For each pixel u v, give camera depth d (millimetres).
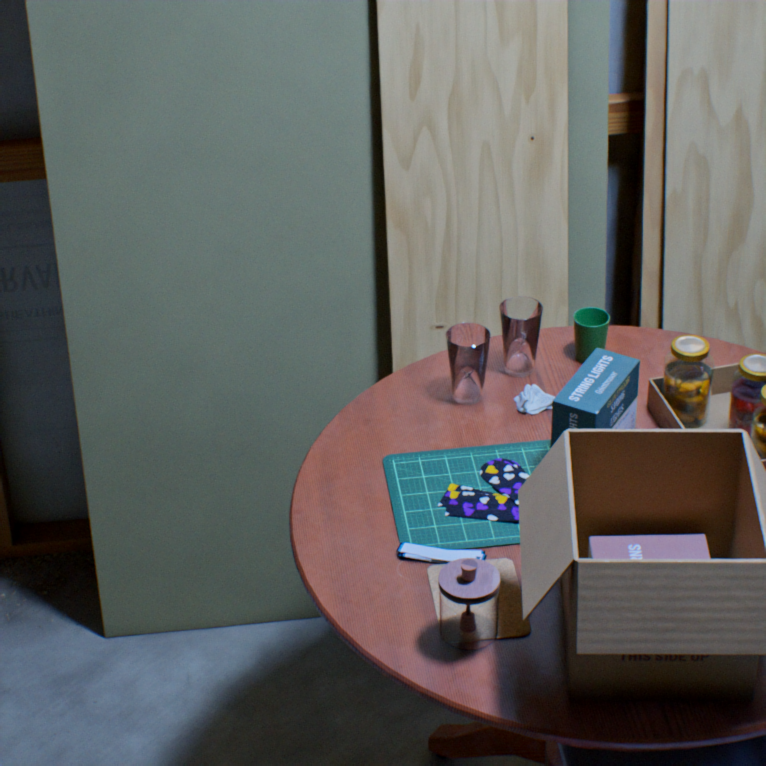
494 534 3423
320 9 3916
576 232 4218
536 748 3960
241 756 4230
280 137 4033
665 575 2899
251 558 4504
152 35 3898
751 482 3064
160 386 4268
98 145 3992
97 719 4334
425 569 3353
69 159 3998
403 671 3140
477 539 3413
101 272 4125
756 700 3065
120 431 4308
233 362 4263
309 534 3439
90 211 4057
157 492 4392
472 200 4097
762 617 2905
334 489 3547
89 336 4191
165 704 4370
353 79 3994
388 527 3451
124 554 4457
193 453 4356
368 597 3294
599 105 4087
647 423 3697
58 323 4537
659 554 3212
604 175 4163
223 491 4412
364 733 4282
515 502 3484
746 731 3013
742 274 4248
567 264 4188
